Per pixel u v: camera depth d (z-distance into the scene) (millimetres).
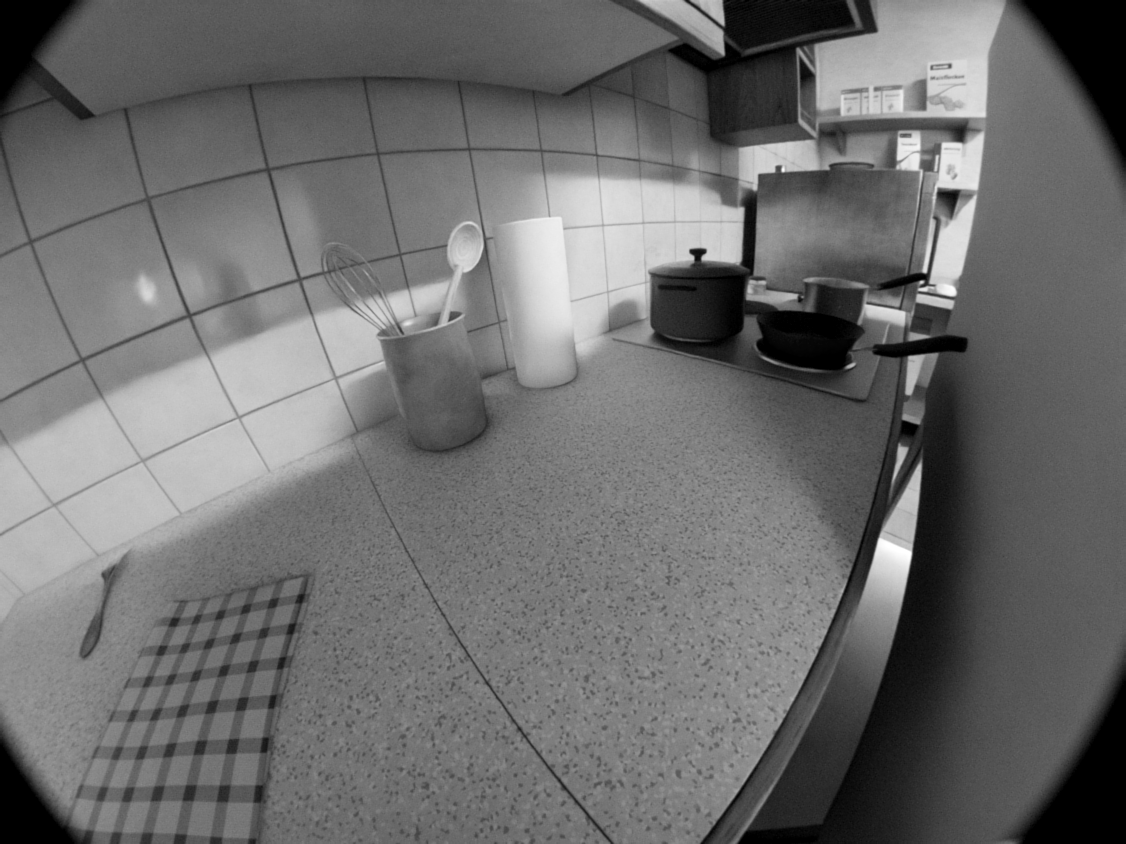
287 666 192
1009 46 185
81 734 113
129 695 150
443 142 449
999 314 275
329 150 361
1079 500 90
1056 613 80
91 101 151
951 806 74
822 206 868
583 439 417
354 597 249
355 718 166
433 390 386
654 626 206
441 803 127
